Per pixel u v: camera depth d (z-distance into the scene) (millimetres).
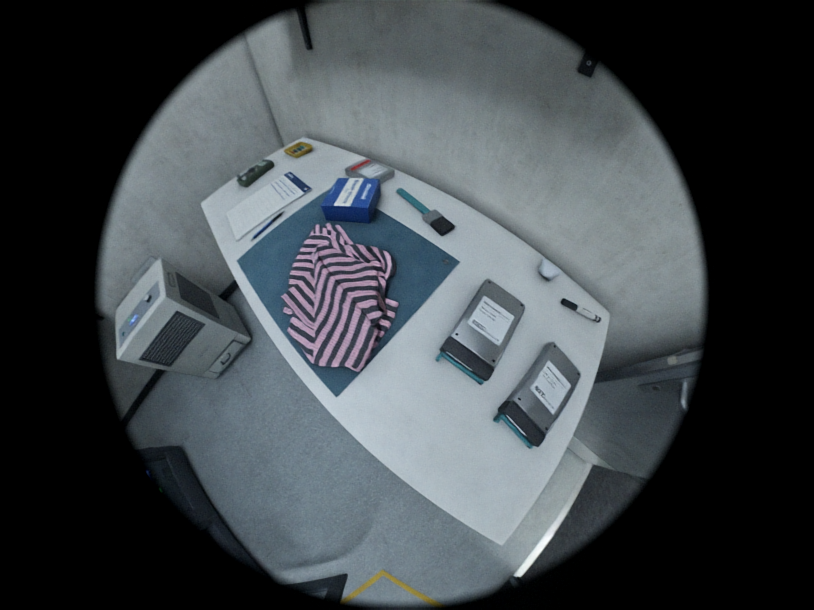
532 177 373
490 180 459
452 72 296
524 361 361
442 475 276
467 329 365
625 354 437
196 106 516
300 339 356
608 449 575
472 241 489
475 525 229
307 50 398
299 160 695
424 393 341
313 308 393
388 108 470
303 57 437
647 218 228
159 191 610
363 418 321
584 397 319
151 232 673
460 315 405
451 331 379
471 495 256
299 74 515
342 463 954
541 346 373
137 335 504
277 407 1078
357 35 308
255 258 467
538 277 447
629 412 375
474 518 235
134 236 592
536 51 176
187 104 475
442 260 459
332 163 664
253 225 520
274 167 686
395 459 290
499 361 363
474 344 352
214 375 1052
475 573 605
